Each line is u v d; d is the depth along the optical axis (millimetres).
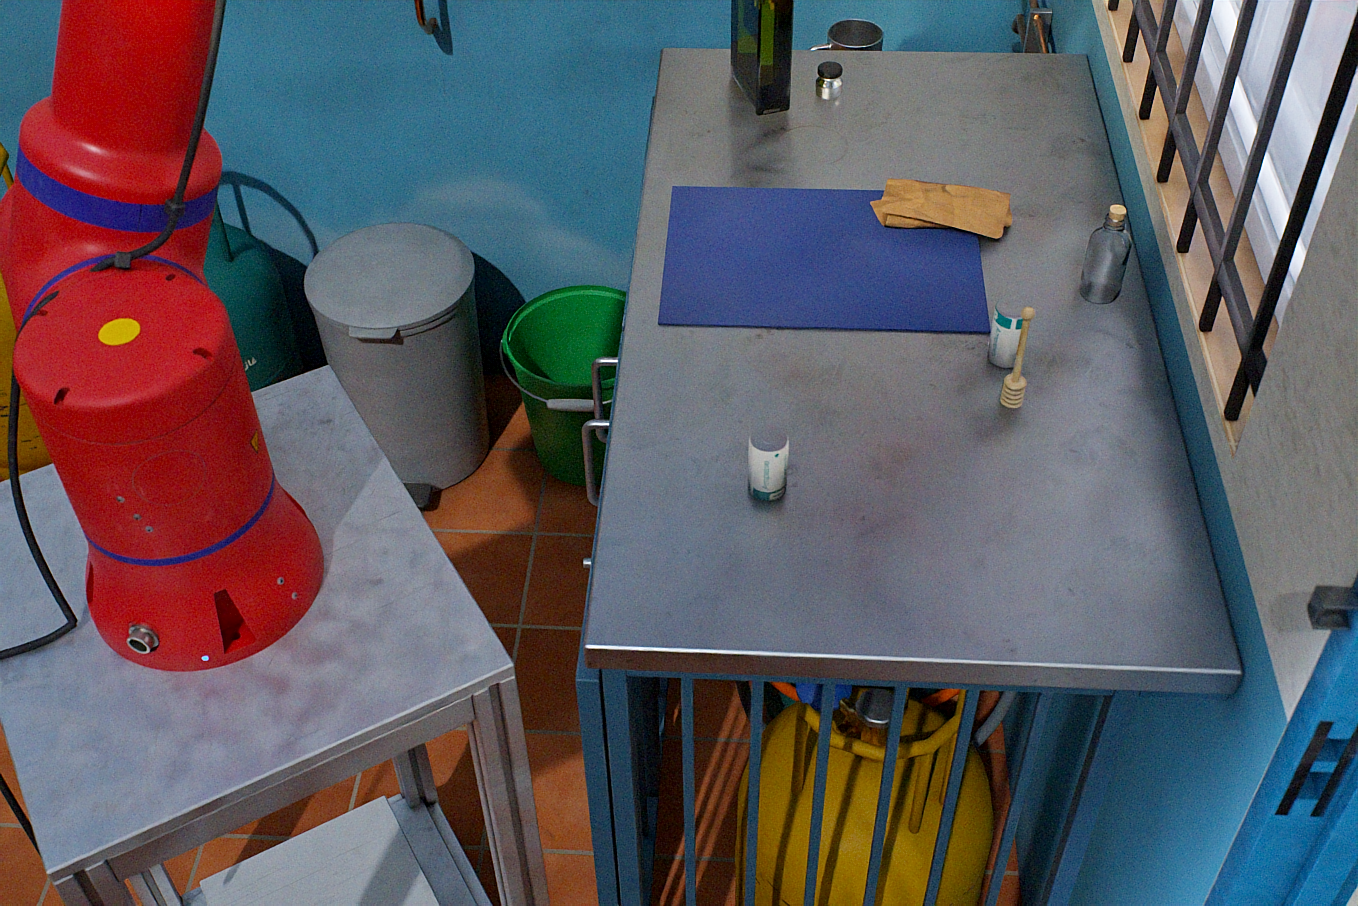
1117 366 1408
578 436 2527
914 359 1421
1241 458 1186
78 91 1155
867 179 1630
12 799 1379
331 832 1873
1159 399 1375
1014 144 1671
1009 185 1617
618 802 1363
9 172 2423
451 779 2217
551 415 2504
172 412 1096
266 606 1252
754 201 1601
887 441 1344
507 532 2562
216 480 1160
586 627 1204
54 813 1160
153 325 1128
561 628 2412
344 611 1295
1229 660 1166
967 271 1509
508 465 2675
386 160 2522
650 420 1370
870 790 1670
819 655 1179
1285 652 1074
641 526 1278
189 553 1188
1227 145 1484
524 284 2690
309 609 1298
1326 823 1099
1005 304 1380
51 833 1147
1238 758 1170
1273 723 1094
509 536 2555
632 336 1454
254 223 2633
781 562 1246
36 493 1404
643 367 1422
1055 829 1852
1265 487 1128
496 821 1390
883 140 1682
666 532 1273
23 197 1205
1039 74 1773
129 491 1131
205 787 1173
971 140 1679
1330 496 999
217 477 1160
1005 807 2164
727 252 1540
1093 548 1250
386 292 2367
